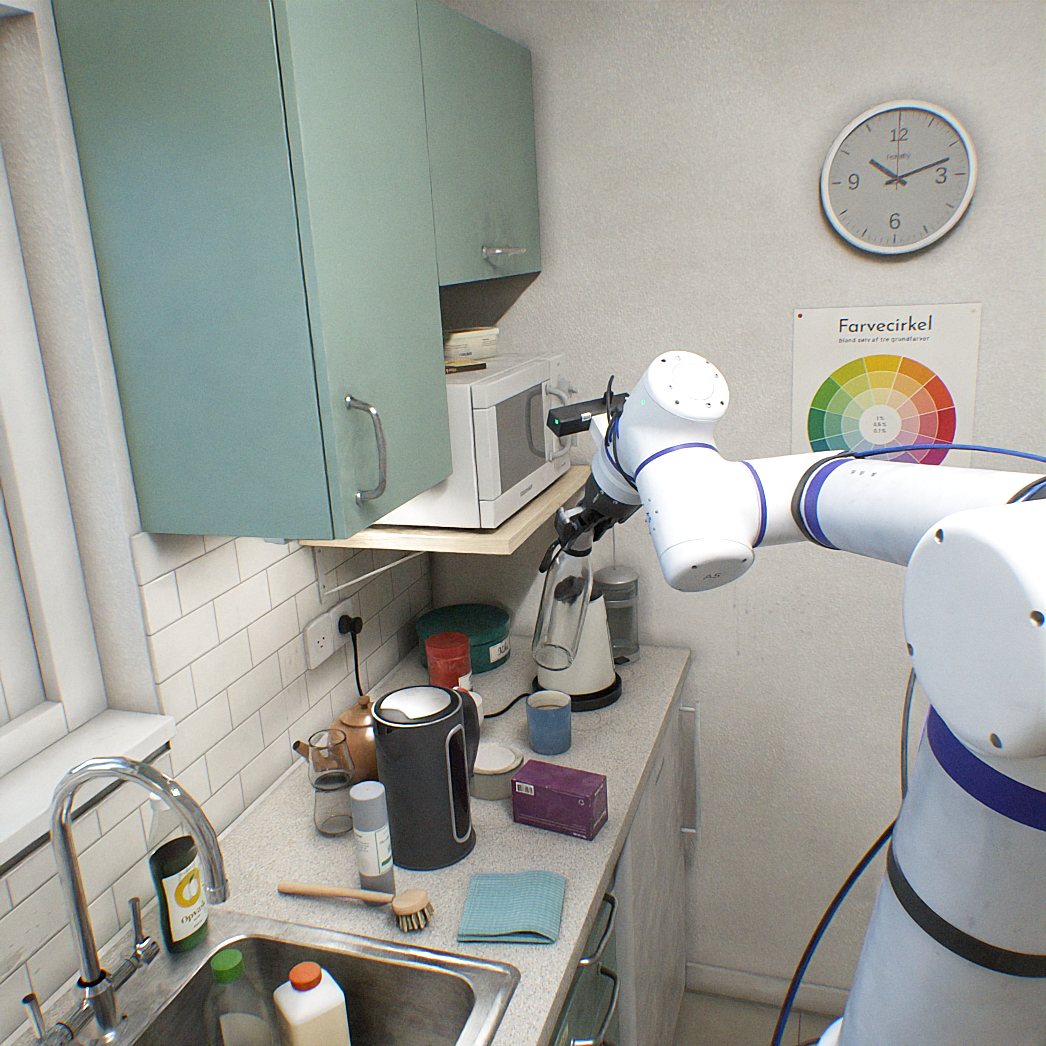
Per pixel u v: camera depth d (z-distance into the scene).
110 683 1.421
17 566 1.305
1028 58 1.650
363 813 1.318
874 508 0.904
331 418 1.219
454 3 1.921
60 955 1.235
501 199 1.765
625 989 1.733
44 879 1.206
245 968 1.322
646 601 2.146
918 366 1.836
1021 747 0.493
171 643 1.419
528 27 1.890
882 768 2.082
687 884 2.315
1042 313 1.749
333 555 1.859
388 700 1.441
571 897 1.354
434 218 1.490
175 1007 1.216
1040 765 0.520
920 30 1.688
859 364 1.868
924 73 1.704
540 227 1.991
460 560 2.264
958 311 1.789
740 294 1.904
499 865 1.433
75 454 1.323
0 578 1.280
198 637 1.478
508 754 1.665
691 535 1.027
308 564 1.773
